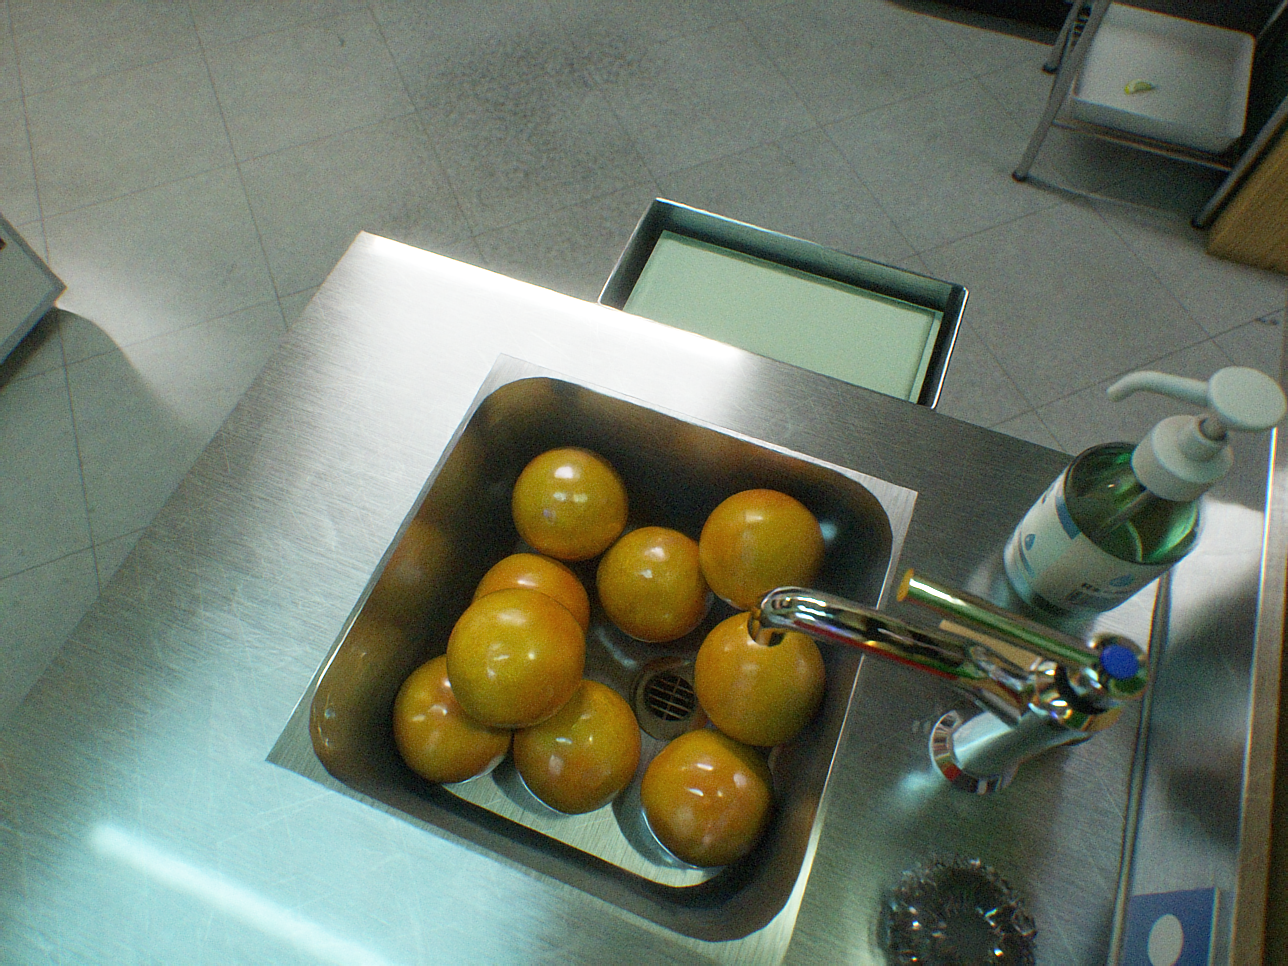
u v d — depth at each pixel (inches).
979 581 21.44
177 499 22.52
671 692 25.74
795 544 22.46
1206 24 71.20
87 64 80.51
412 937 17.92
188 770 19.44
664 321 26.59
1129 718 19.91
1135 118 66.90
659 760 22.39
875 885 18.34
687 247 27.93
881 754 19.56
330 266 69.43
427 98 78.32
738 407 23.76
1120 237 70.63
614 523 24.71
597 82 79.24
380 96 78.46
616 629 26.63
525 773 22.34
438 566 24.16
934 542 21.92
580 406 24.85
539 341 24.79
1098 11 60.27
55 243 70.59
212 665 20.52
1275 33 72.26
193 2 84.59
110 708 20.07
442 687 22.47
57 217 71.88
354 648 21.38
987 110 77.45
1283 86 66.50
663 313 26.72
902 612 21.08
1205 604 19.08
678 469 25.42
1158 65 71.64
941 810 19.02
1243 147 70.43
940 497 22.50
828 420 23.57
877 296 27.00
